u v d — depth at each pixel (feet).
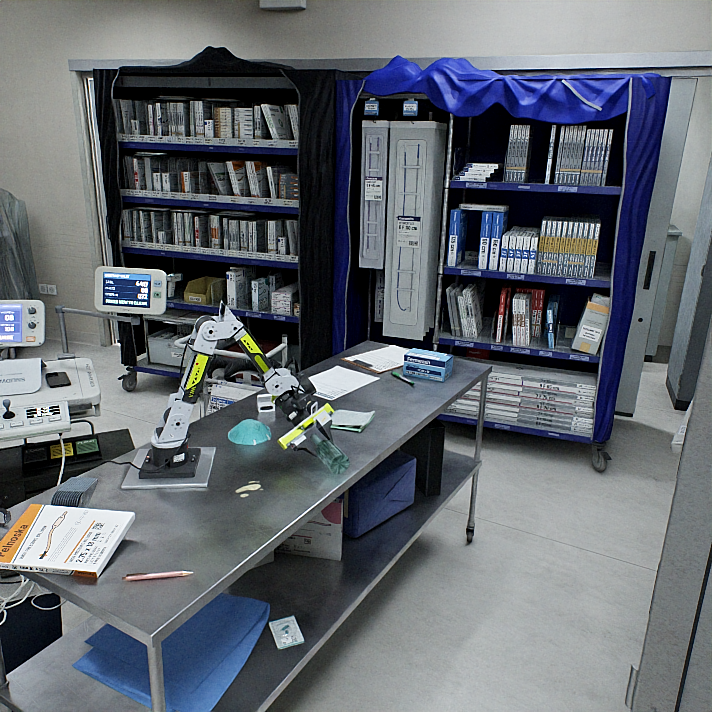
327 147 11.722
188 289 14.037
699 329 14.042
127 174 14.204
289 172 13.095
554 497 10.946
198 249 13.357
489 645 7.661
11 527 4.821
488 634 7.831
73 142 16.483
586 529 10.058
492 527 10.020
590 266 11.066
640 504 10.827
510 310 12.701
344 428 6.594
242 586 6.425
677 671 2.397
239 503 5.206
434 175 11.888
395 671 7.242
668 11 11.641
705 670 2.338
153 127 12.969
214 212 14.609
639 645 7.759
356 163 12.842
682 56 11.708
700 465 2.167
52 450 8.664
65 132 16.472
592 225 10.859
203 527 4.872
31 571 4.340
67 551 4.423
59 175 16.920
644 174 10.168
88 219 16.988
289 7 13.507
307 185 11.985
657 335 17.825
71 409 7.759
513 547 9.539
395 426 6.718
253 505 5.182
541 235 11.181
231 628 5.855
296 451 6.108
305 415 5.916
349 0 13.318
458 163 13.158
